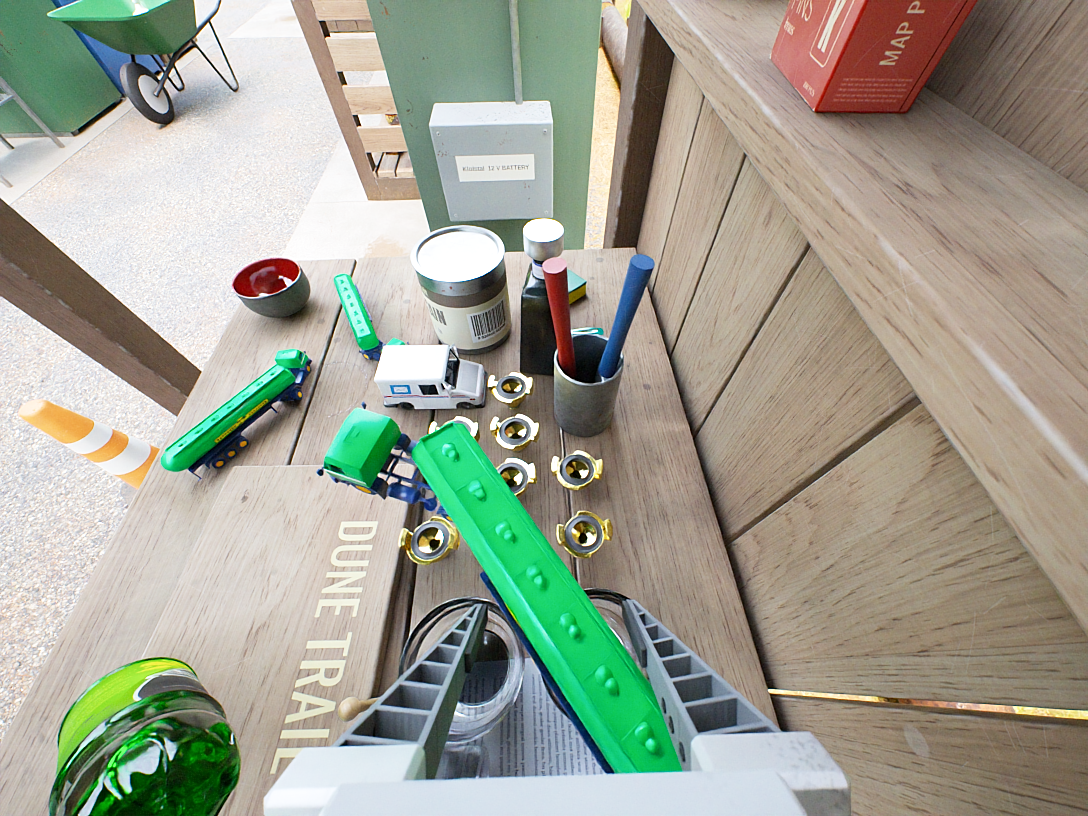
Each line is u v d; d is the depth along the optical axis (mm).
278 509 397
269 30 4177
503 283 482
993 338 96
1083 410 85
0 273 670
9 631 1113
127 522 407
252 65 3611
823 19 162
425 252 466
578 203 1243
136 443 1176
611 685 120
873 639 236
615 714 118
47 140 2764
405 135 1058
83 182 2462
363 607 348
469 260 458
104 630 354
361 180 2251
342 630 338
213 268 2002
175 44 2780
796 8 182
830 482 264
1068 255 114
